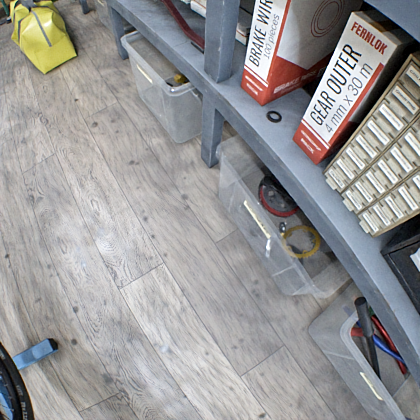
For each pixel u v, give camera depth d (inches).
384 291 18.23
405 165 13.78
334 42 21.80
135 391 29.83
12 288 34.09
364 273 19.30
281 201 39.91
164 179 41.40
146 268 36.22
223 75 25.13
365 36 11.45
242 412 29.01
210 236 38.15
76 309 33.64
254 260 36.96
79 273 35.58
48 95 48.77
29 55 47.12
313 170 22.18
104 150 43.32
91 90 48.94
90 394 29.22
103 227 38.26
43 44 45.29
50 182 40.92
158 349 32.16
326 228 21.65
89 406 28.51
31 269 35.40
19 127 45.57
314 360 31.62
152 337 32.74
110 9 40.61
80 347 31.68
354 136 16.70
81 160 42.55
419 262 14.57
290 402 29.41
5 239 36.94
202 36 29.24
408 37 10.81
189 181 41.35
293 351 32.19
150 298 34.70
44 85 50.09
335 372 30.81
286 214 39.00
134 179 41.31
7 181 40.92
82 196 40.06
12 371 23.03
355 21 11.34
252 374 31.07
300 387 30.20
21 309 33.02
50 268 35.63
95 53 53.93
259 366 31.48
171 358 31.77
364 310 21.36
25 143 44.01
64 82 50.18
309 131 20.71
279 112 24.56
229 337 32.97
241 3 33.46
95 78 50.35
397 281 18.51
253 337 32.98
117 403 29.01
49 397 28.42
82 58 53.34
